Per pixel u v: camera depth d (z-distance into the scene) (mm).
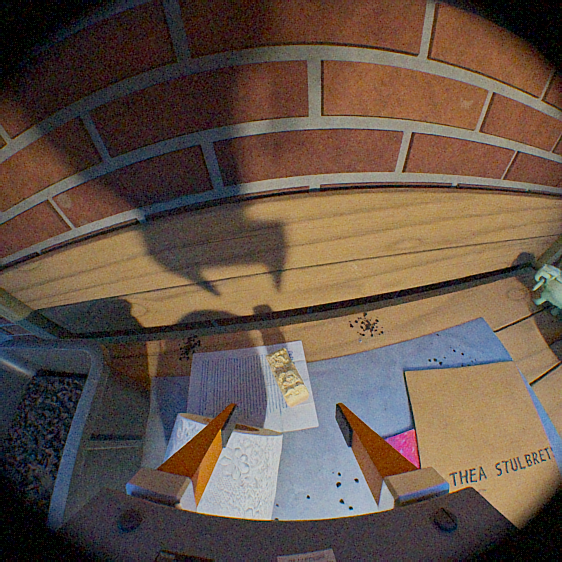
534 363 193
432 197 183
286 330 298
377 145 171
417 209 195
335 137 163
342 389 228
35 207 147
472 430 157
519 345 219
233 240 201
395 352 253
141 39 78
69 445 89
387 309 306
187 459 61
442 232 227
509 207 199
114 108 110
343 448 178
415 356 244
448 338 253
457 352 235
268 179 191
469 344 240
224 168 175
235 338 295
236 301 286
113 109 110
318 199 176
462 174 197
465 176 204
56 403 162
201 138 152
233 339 294
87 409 112
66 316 260
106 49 75
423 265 280
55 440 126
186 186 181
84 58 74
